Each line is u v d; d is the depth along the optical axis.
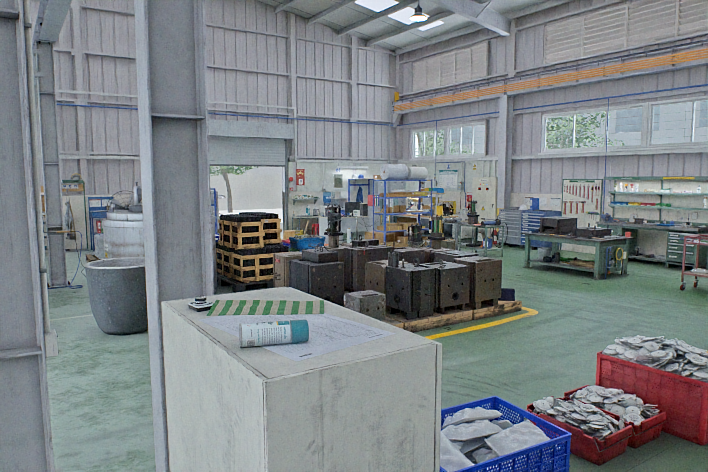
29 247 2.145
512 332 6.371
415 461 1.333
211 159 15.453
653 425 3.667
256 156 16.198
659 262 11.641
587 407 3.665
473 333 6.337
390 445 1.283
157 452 2.550
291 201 17.054
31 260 2.151
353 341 1.353
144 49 2.246
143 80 2.295
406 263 6.935
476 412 3.081
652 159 11.845
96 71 13.812
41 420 2.226
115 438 3.764
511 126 14.780
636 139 12.008
